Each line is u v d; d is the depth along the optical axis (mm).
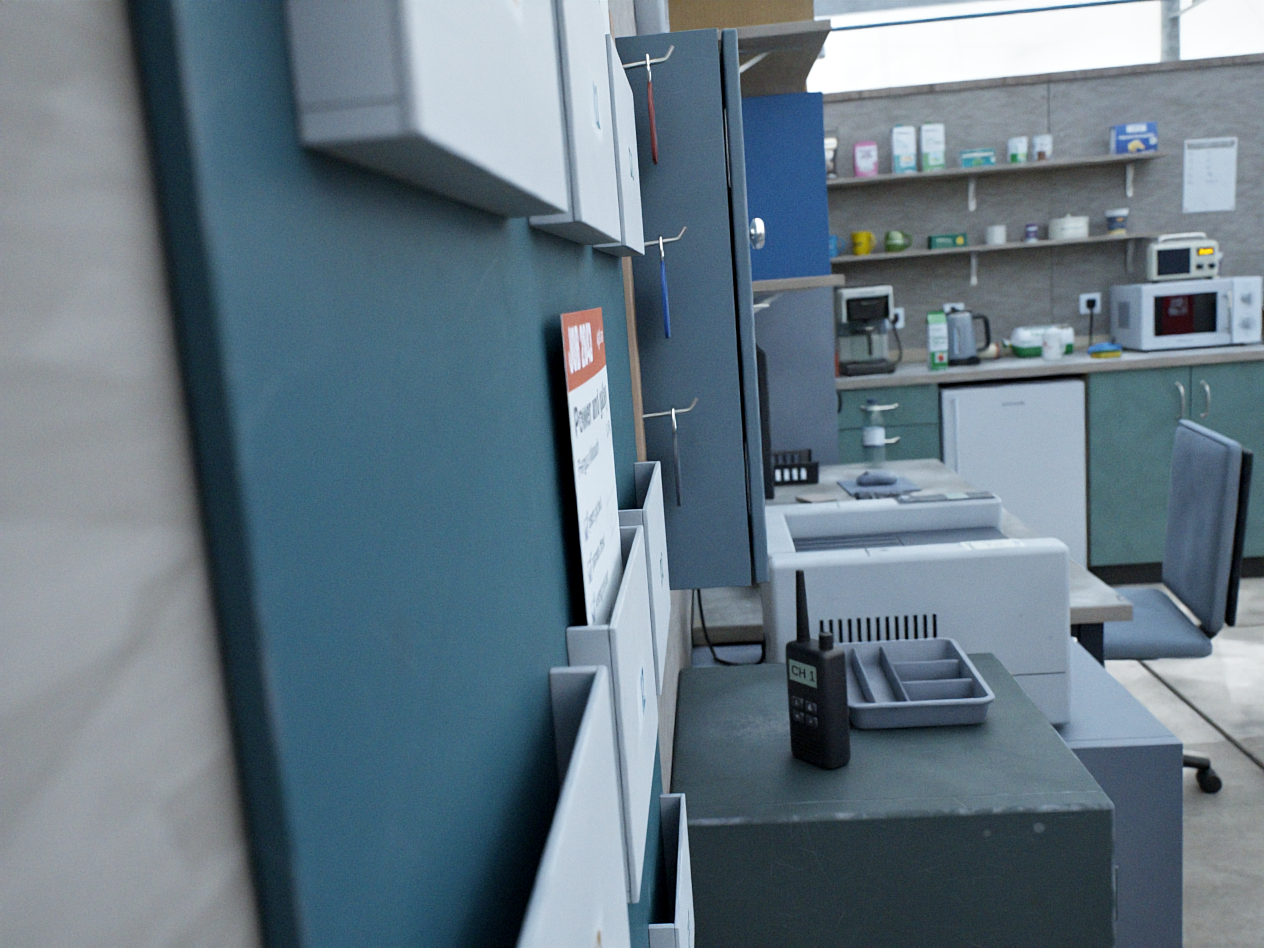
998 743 1066
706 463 897
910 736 1098
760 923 971
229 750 140
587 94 411
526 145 255
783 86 2218
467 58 194
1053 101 4670
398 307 205
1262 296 4741
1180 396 4272
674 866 807
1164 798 1391
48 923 101
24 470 102
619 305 727
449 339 244
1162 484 4332
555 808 343
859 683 1238
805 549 1662
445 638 223
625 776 396
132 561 120
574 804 262
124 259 122
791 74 2096
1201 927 2173
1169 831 1398
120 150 123
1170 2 4863
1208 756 2901
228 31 137
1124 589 2867
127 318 122
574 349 405
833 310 4876
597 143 440
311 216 162
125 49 126
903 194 4774
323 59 158
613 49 568
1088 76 4633
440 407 232
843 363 4554
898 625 1424
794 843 956
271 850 141
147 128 130
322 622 156
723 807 980
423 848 198
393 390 198
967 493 1755
